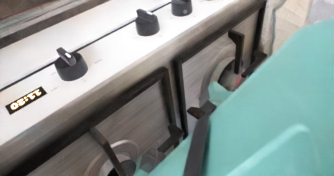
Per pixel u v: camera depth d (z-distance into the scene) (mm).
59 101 267
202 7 409
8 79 297
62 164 284
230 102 91
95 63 314
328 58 61
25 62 323
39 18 316
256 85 82
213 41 389
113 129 324
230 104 90
